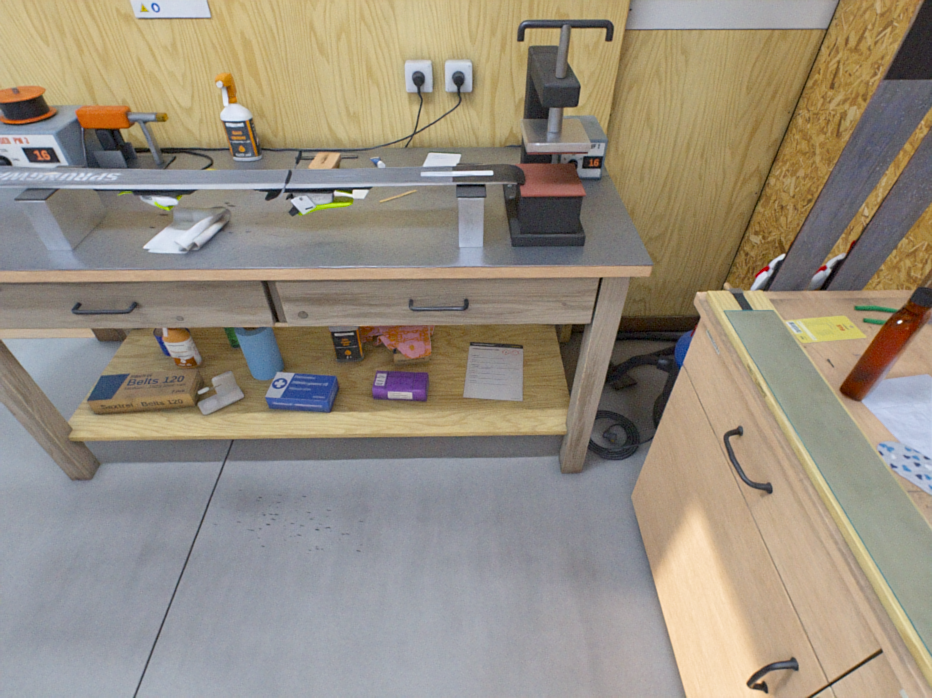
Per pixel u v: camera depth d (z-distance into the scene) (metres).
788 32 1.632
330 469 1.882
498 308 1.361
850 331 1.066
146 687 1.385
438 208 1.443
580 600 1.550
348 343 1.935
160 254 1.271
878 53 1.433
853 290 1.171
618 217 1.408
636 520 1.738
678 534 1.331
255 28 1.528
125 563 1.629
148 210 1.431
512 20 1.526
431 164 1.637
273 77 1.618
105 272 1.233
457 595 1.559
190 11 1.492
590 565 1.627
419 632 1.484
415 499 1.794
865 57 1.478
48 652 1.446
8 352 1.513
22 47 1.551
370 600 1.548
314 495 1.805
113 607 1.533
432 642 1.465
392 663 1.427
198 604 1.539
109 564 1.627
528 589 1.573
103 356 2.310
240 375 1.947
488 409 1.828
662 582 1.441
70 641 1.466
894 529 0.727
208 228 1.321
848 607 0.748
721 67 1.696
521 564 1.629
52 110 1.544
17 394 1.544
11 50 1.556
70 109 1.580
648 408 2.095
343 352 1.962
